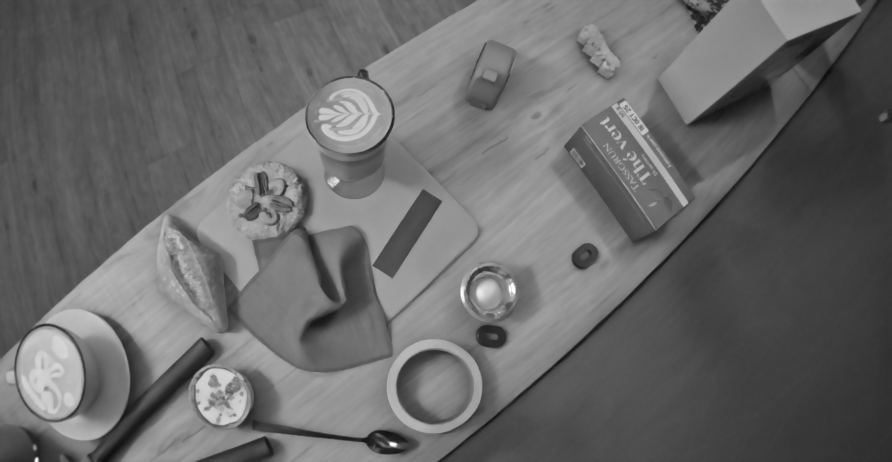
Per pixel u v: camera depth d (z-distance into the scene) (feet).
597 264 2.018
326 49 5.910
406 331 1.908
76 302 1.812
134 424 1.687
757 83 2.027
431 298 1.939
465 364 1.820
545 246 2.014
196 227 1.917
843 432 0.465
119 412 1.681
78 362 1.535
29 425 1.684
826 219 1.013
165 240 1.799
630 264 2.030
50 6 5.790
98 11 5.817
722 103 2.078
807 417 0.554
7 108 5.443
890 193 0.797
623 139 1.901
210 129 5.604
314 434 1.786
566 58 2.195
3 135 5.367
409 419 1.769
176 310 1.849
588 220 2.051
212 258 1.801
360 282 1.912
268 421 1.800
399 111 2.076
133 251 1.876
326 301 1.744
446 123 2.081
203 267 1.768
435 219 1.985
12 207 5.205
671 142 2.160
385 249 1.944
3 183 5.249
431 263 1.951
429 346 1.825
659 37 2.276
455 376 1.890
